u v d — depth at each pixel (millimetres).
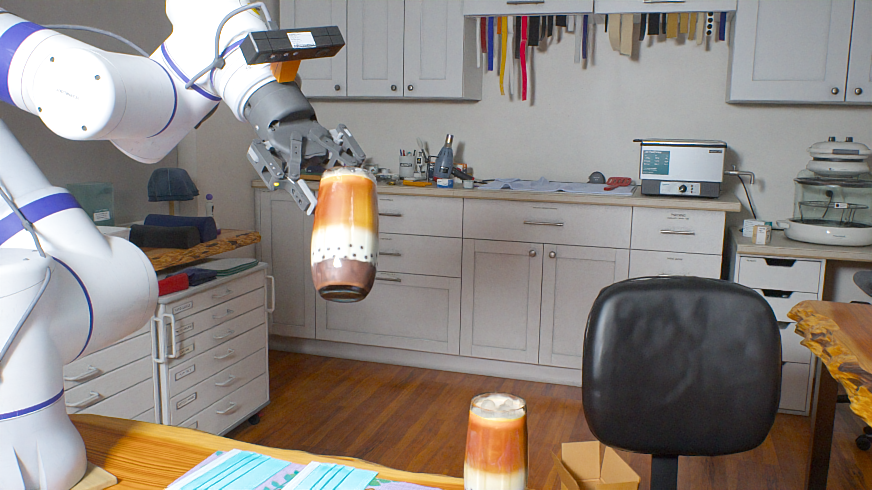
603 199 3310
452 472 2693
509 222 3480
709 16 3356
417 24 3709
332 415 3191
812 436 2041
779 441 2999
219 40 894
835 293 3682
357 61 3833
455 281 3605
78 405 2086
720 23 3341
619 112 3861
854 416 3268
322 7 3854
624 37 3475
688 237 3250
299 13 3897
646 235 3302
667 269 3297
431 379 3656
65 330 936
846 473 2726
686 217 3240
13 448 874
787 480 2668
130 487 957
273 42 844
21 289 863
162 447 1075
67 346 949
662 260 3298
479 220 3522
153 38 3178
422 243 3626
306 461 1041
